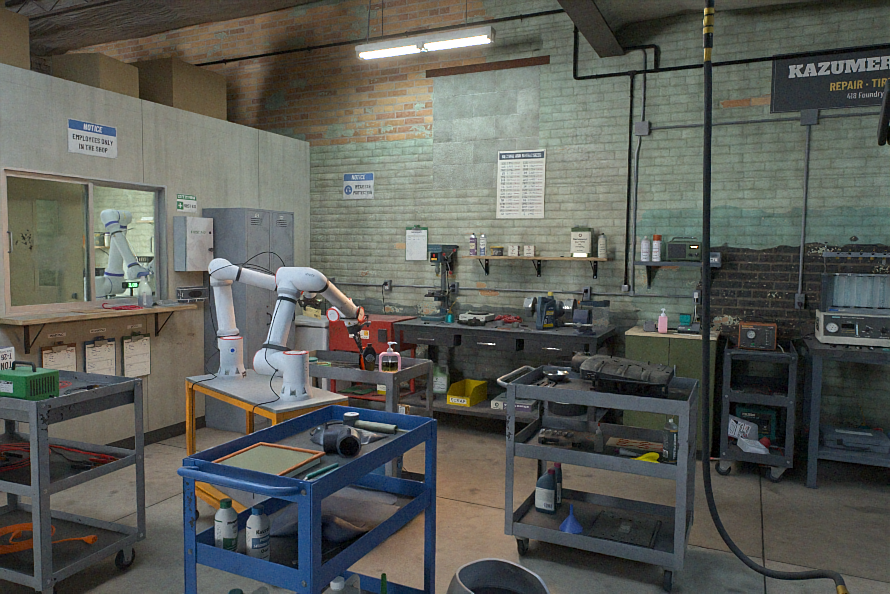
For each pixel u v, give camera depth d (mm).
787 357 3992
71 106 4174
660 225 5056
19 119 3882
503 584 2630
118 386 2815
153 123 4748
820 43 4536
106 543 2908
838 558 3142
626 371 2913
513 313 5618
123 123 4522
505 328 4986
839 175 4530
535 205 5467
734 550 1500
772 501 3862
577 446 3142
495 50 5547
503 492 3952
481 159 5661
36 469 2479
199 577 2884
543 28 5362
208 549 1872
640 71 5019
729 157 4819
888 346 4039
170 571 2934
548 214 5433
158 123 4787
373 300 6212
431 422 2336
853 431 4234
